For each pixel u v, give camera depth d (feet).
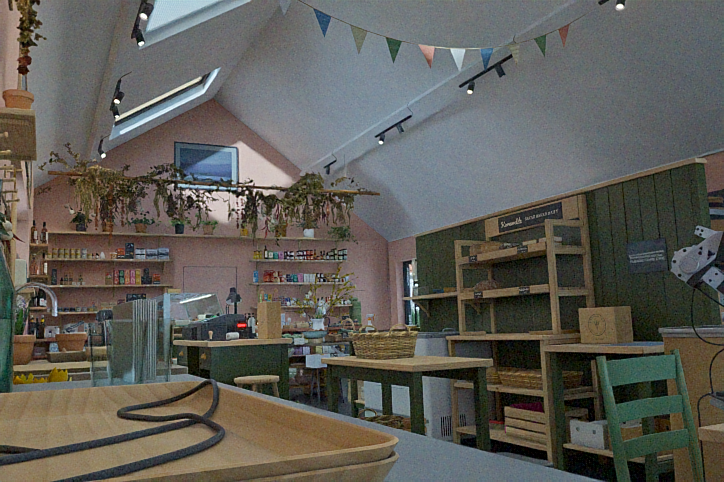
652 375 6.278
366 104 29.047
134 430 1.445
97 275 32.758
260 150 37.510
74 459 1.127
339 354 26.596
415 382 8.963
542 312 15.678
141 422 1.571
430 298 19.920
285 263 37.271
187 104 34.354
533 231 16.032
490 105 24.656
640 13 17.982
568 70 21.141
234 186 30.475
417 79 25.671
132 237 33.755
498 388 14.818
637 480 12.303
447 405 16.525
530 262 16.108
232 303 18.101
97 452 1.188
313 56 28.101
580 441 12.512
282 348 14.970
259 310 15.422
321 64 28.289
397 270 39.495
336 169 35.960
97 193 27.632
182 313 34.367
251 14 25.324
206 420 1.443
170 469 1.021
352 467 0.791
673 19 17.588
